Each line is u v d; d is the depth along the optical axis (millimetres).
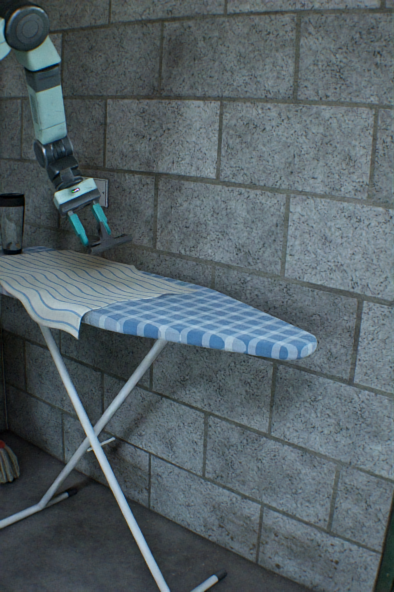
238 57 1674
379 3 1404
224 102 1730
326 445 1715
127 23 1899
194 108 1797
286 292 1715
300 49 1558
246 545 1962
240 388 1869
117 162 2020
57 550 1964
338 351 1645
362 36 1449
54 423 2483
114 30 1936
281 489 1838
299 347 1318
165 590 1720
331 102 1536
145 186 1965
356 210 1546
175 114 1843
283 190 1667
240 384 1866
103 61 1987
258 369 1817
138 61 1896
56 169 1449
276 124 1642
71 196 1457
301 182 1629
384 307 1545
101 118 2033
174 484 2115
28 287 1629
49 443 2532
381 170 1486
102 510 2203
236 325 1425
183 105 1820
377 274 1541
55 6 2086
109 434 2282
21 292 1602
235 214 1775
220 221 1811
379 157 1483
